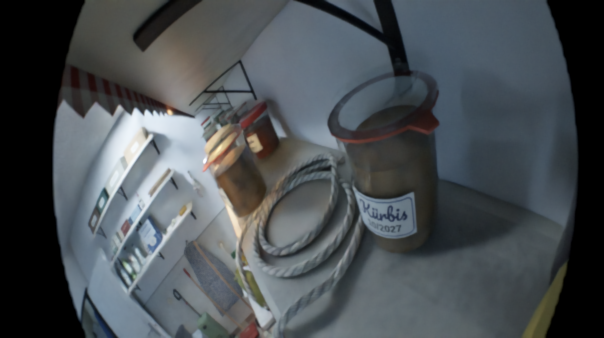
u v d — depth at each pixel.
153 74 0.121
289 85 0.451
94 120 0.555
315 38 0.299
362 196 0.177
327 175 0.360
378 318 0.162
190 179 1.627
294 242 0.297
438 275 0.155
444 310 0.128
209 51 0.232
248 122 0.526
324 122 0.415
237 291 2.013
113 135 0.999
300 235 0.301
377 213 0.171
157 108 0.187
